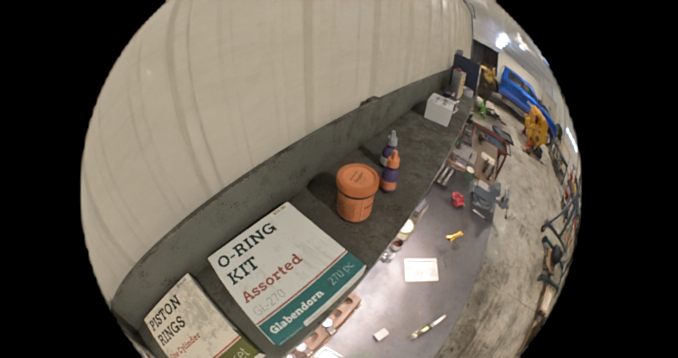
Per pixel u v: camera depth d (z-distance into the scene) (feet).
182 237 0.933
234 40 0.794
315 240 1.219
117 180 0.583
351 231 1.400
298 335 0.936
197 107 0.843
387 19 1.568
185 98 0.729
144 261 0.728
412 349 2.609
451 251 3.902
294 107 1.396
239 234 1.305
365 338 2.841
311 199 1.579
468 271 3.541
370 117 1.916
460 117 2.705
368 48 1.631
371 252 1.295
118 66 0.221
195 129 0.859
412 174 1.783
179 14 0.376
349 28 1.326
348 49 1.462
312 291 1.011
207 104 0.898
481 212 4.581
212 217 1.066
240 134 1.154
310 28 1.044
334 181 1.707
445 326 2.819
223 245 1.224
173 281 0.952
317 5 0.931
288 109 1.364
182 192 1.005
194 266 1.074
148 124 0.658
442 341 2.612
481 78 13.741
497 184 4.348
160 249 0.819
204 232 1.056
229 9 0.620
